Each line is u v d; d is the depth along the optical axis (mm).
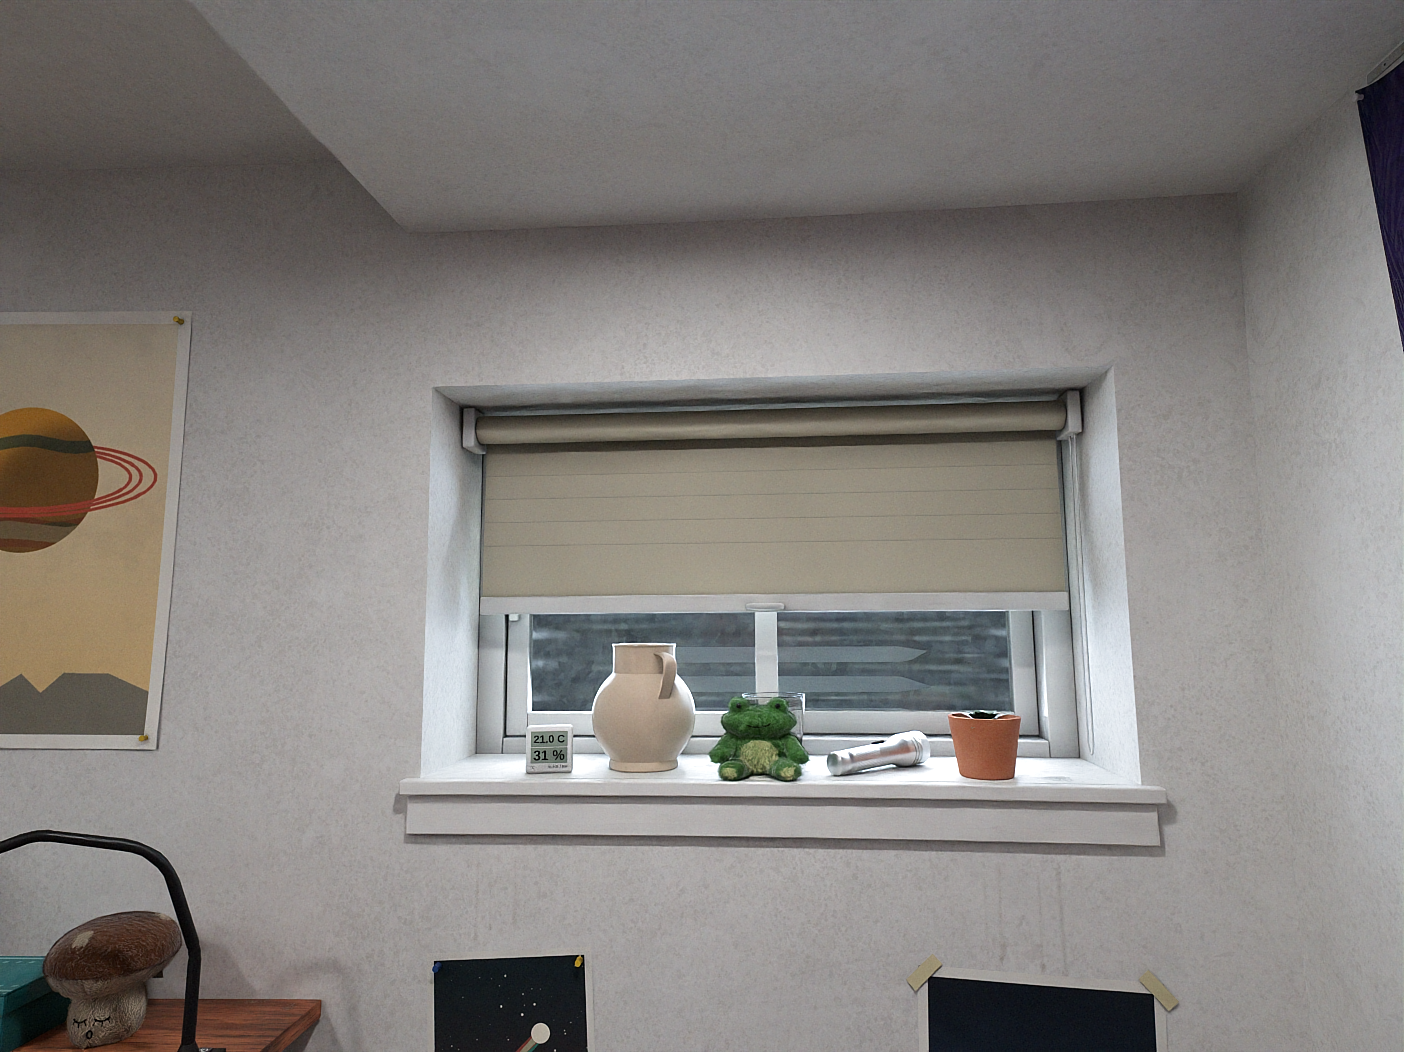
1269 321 1102
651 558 1335
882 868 1117
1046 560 1286
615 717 1187
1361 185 937
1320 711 1016
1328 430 991
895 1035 1094
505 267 1251
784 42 861
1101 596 1218
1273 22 850
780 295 1212
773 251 1220
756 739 1166
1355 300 946
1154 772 1103
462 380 1237
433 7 812
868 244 1210
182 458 1258
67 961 1023
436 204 1183
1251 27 856
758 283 1217
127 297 1293
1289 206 1061
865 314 1199
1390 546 899
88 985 1022
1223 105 980
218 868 1188
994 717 1168
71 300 1300
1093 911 1091
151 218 1304
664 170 1097
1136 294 1172
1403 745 888
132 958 1040
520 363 1233
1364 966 959
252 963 1170
